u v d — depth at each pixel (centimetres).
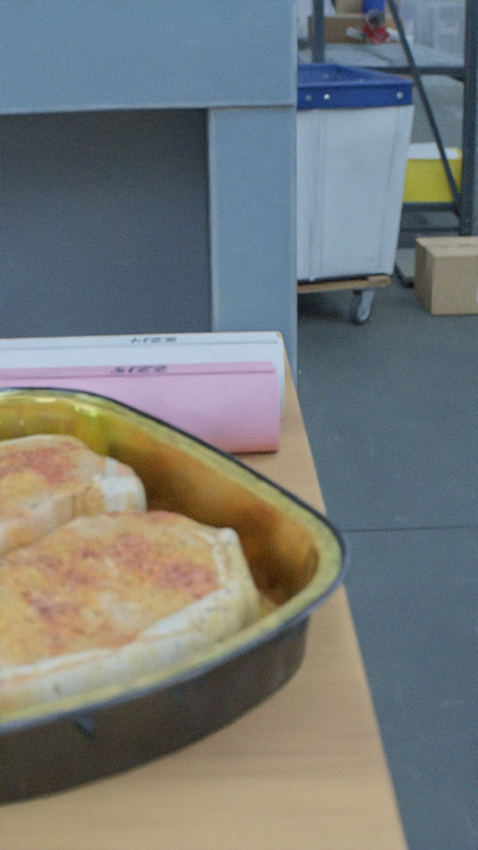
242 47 63.0
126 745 31.0
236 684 32.8
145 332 79.6
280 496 39.9
